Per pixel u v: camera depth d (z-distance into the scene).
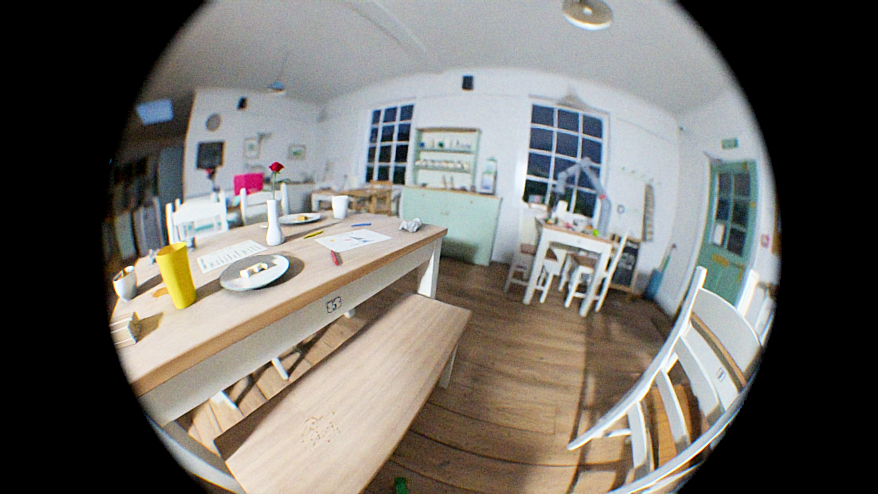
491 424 0.643
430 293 0.907
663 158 1.369
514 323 1.420
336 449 0.218
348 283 0.389
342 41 1.350
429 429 0.613
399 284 1.836
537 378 0.899
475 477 0.388
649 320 1.300
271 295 0.249
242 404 0.390
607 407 0.587
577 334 1.261
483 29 1.215
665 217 1.559
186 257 0.137
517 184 2.393
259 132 2.298
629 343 1.051
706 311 0.136
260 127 2.361
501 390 0.837
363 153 3.387
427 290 0.904
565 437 0.502
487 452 0.502
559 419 0.612
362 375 0.433
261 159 2.662
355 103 3.040
